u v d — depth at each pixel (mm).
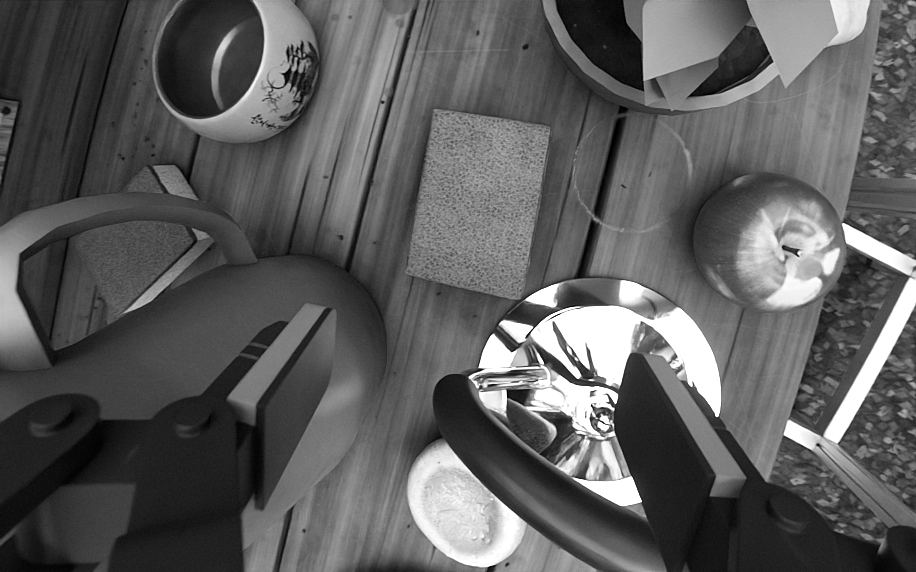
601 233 262
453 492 235
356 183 297
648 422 80
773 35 86
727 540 53
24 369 118
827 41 79
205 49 312
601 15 182
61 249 339
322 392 96
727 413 239
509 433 167
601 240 262
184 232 286
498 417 263
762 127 247
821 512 902
